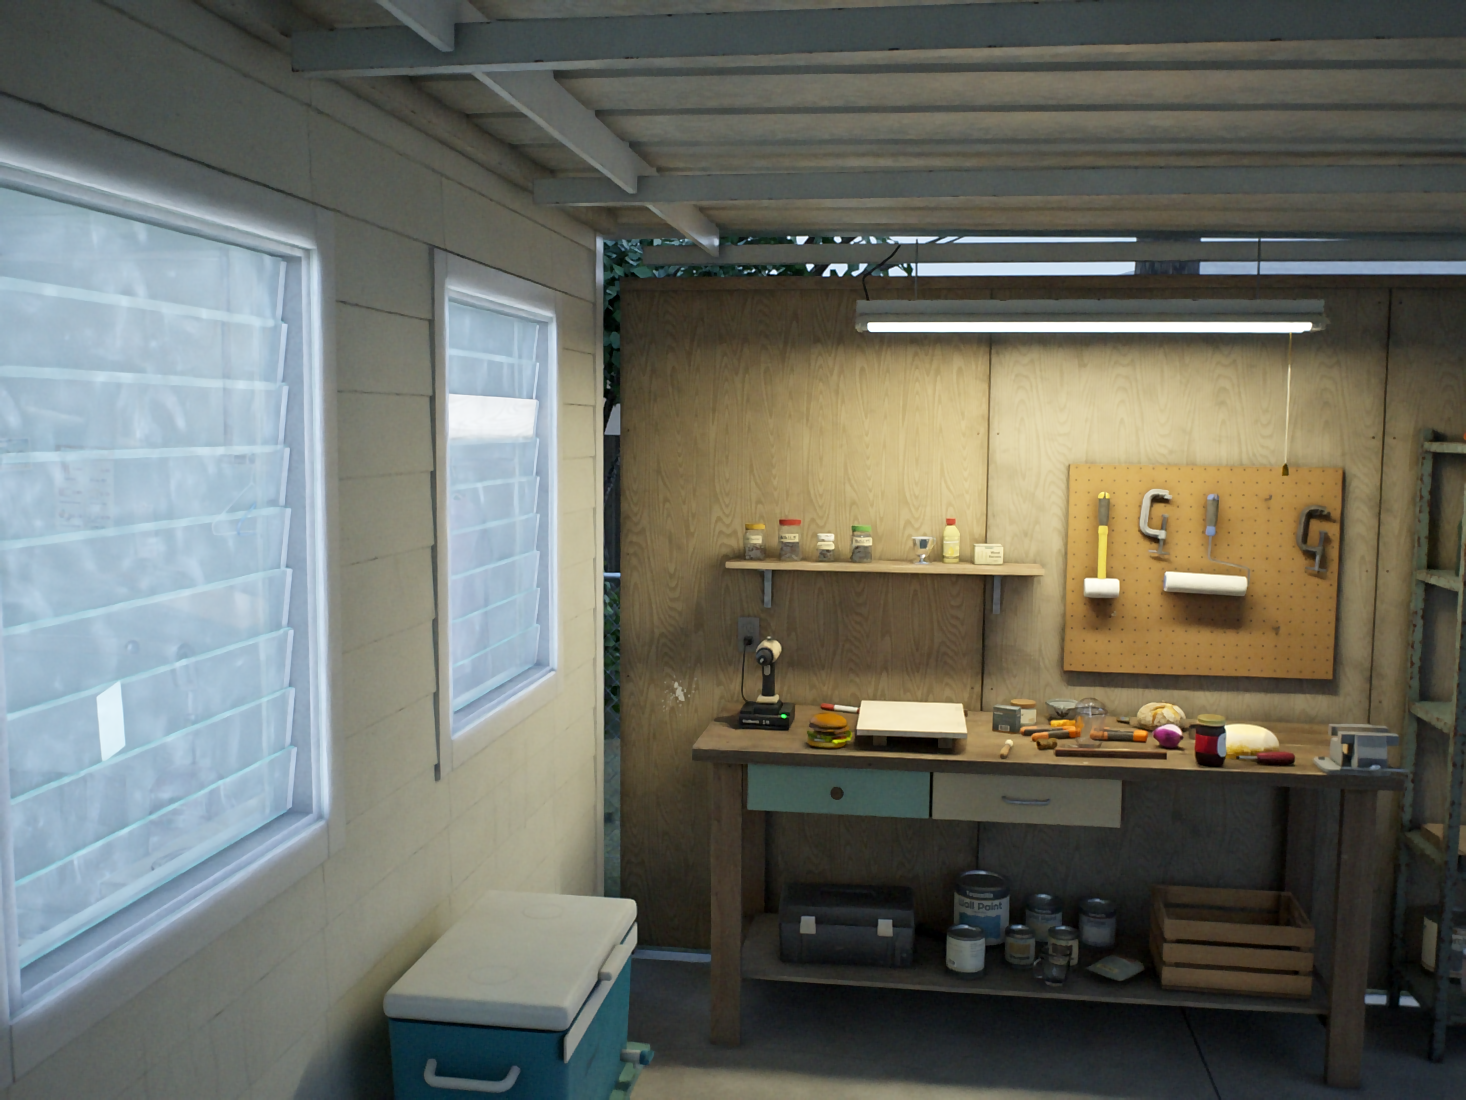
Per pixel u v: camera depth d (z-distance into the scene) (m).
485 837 3.106
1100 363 4.074
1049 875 4.236
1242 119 2.579
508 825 3.272
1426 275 3.910
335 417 2.264
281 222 2.060
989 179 2.962
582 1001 2.347
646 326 4.270
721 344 4.240
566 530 3.750
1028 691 4.195
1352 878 3.526
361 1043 2.432
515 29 1.888
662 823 4.409
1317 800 4.041
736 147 2.968
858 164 3.132
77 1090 1.607
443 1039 2.292
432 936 2.787
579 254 3.825
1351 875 3.526
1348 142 2.764
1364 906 3.528
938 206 3.705
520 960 2.449
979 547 4.087
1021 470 4.138
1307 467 3.987
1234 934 3.684
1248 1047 3.817
